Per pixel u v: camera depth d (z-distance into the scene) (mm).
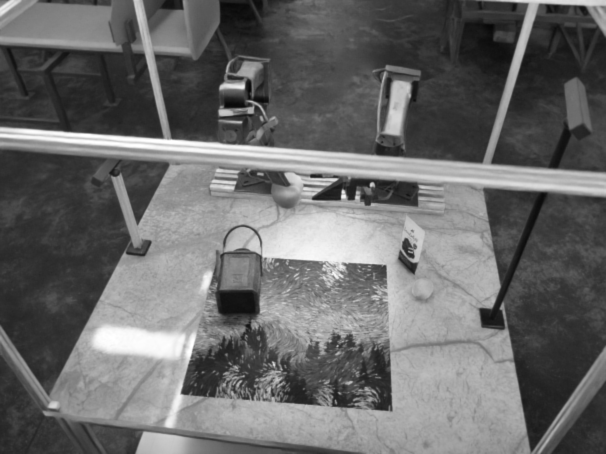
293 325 1396
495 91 4029
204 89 4073
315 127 3679
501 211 3033
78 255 2796
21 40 3107
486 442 1166
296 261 1563
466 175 610
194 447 1815
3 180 3263
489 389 1259
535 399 2186
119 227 2951
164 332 1382
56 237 2895
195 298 1464
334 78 4190
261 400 1241
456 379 1279
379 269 1538
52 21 3263
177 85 4120
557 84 4104
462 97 3967
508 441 1167
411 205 1676
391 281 1505
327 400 1240
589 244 2837
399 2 5338
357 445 1162
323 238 1633
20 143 675
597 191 602
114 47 3047
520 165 3350
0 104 3924
